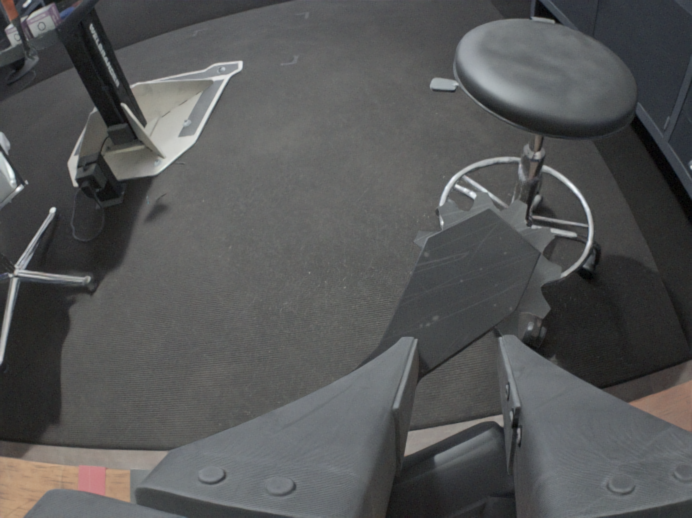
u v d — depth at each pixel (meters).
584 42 0.710
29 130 1.978
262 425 0.084
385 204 1.367
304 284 1.249
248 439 0.079
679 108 1.001
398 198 1.374
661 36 0.979
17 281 1.279
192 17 2.342
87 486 0.197
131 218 1.474
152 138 1.688
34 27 0.951
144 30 2.373
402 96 1.645
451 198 1.352
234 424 1.053
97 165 1.389
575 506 0.052
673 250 1.159
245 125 1.659
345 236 1.320
